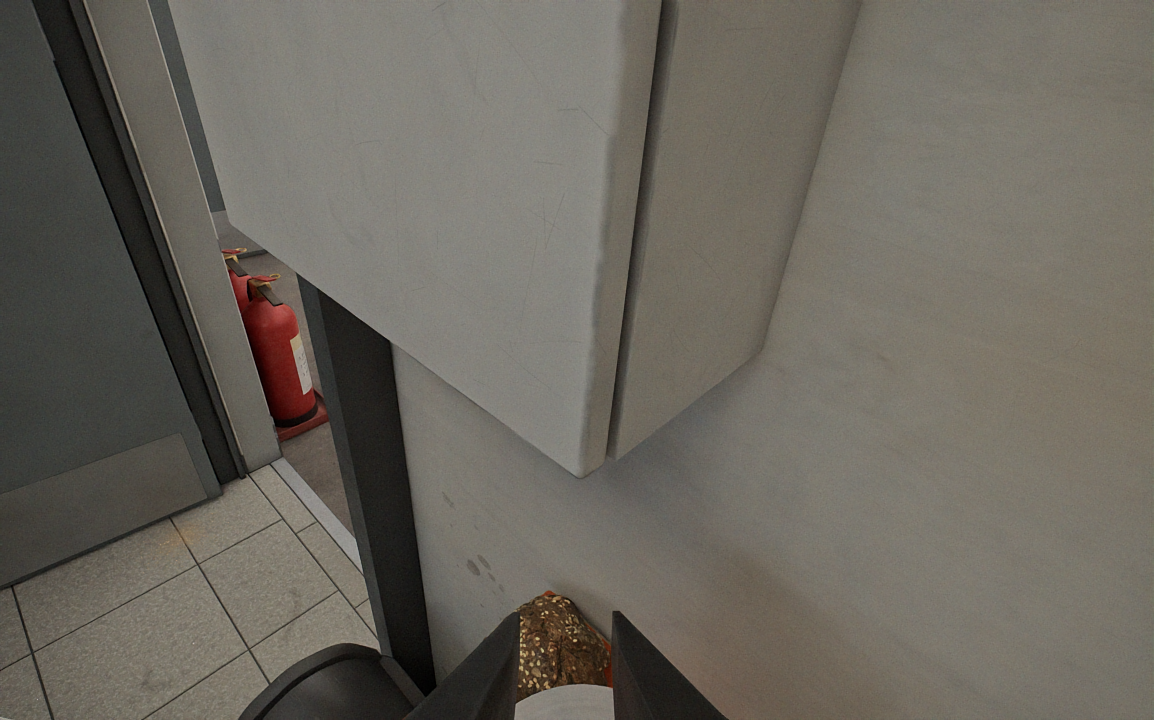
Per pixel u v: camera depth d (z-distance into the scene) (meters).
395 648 0.887
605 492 0.460
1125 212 0.194
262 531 1.436
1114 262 0.201
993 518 0.261
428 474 0.700
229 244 2.656
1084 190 0.199
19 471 1.166
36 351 1.101
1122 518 0.227
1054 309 0.217
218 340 1.384
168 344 1.303
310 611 1.270
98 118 1.055
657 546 0.439
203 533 1.415
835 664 0.359
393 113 0.204
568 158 0.156
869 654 0.338
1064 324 0.217
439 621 0.887
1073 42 0.188
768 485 0.343
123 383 1.232
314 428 1.776
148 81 1.088
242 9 0.255
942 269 0.238
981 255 0.227
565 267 0.172
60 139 0.997
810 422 0.307
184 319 1.295
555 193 0.164
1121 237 0.197
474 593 0.741
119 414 1.252
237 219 0.367
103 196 1.072
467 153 0.184
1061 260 0.210
